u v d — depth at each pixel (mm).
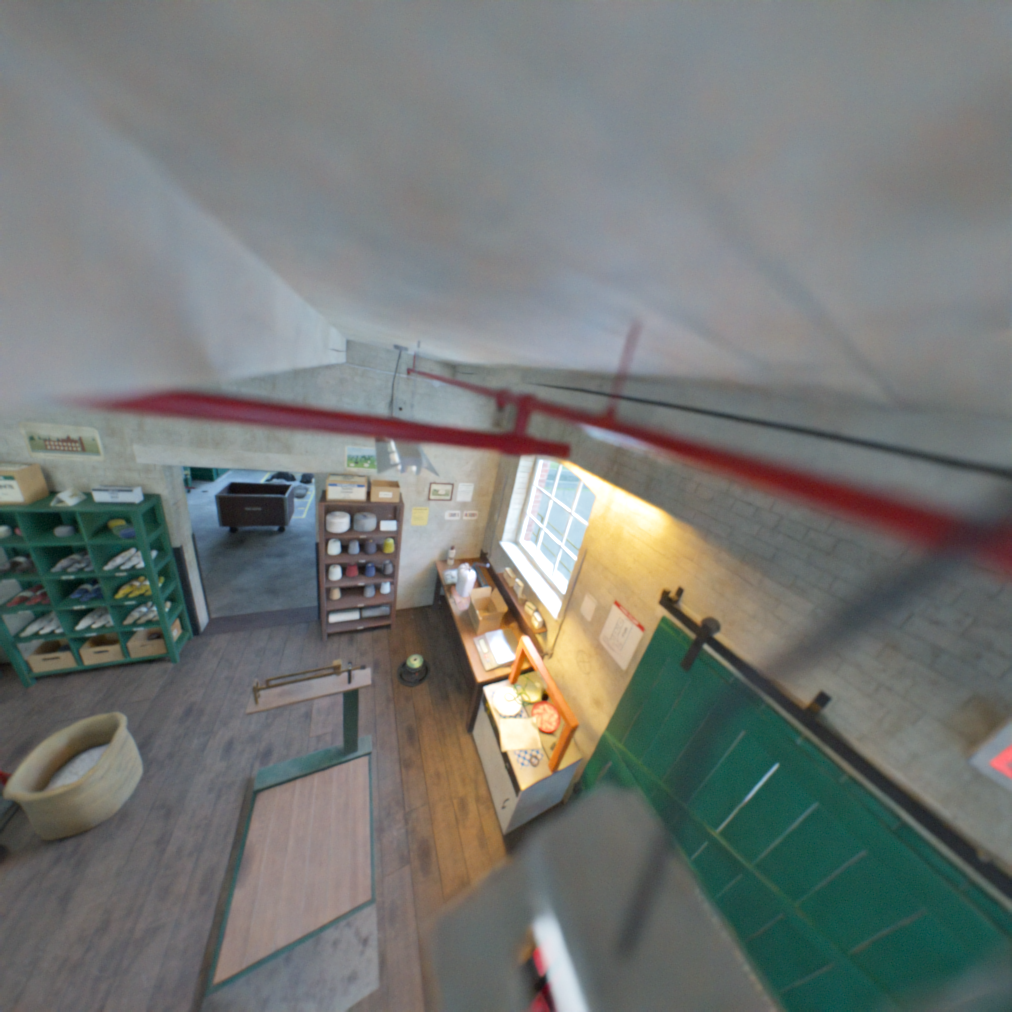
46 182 181
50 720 2299
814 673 1201
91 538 2330
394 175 216
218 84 163
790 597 1285
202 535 4838
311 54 136
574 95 130
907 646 989
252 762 2387
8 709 2291
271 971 1546
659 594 1869
